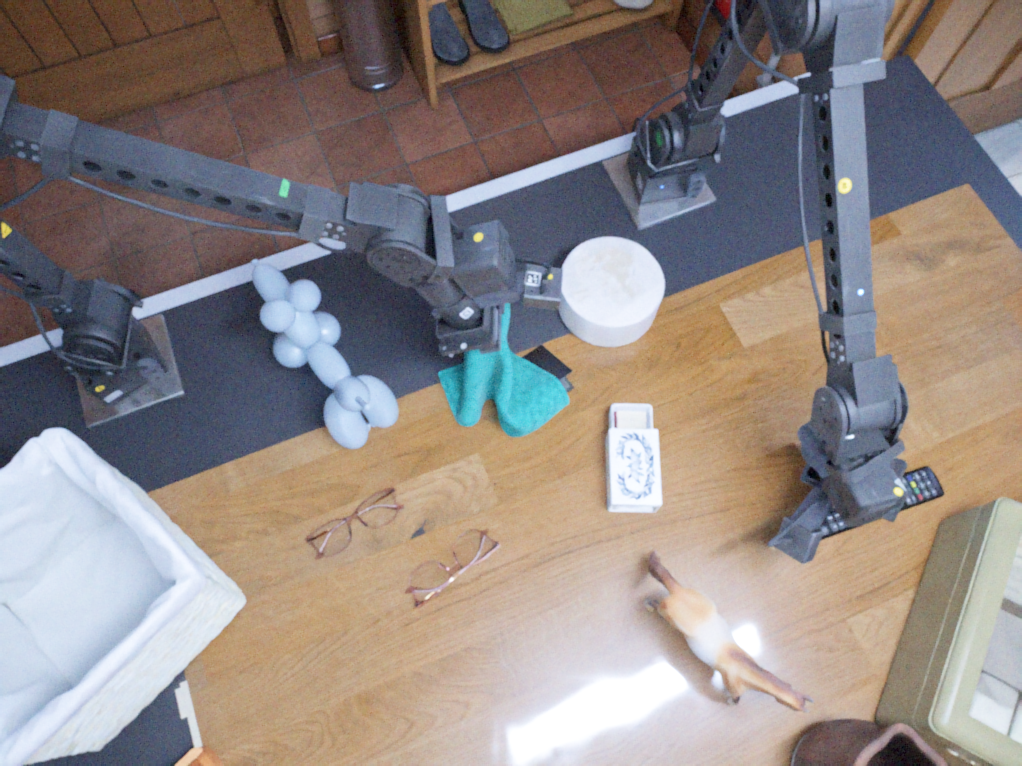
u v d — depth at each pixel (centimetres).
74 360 98.0
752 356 113.0
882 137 128.3
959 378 111.6
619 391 110.9
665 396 110.6
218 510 104.5
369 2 194.0
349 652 97.5
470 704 95.2
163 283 198.7
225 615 95.4
